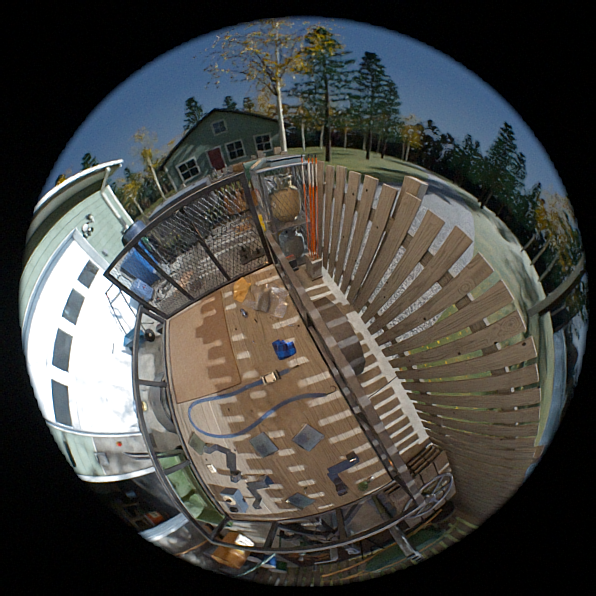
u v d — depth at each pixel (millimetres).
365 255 867
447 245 340
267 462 454
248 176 1134
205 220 2065
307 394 655
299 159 745
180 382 675
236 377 710
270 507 252
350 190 665
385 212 547
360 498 265
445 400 487
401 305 734
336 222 979
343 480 368
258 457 470
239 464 433
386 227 611
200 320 910
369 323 1335
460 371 390
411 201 390
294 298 938
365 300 1110
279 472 419
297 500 297
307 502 285
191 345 815
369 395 1005
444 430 458
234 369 735
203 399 631
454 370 429
